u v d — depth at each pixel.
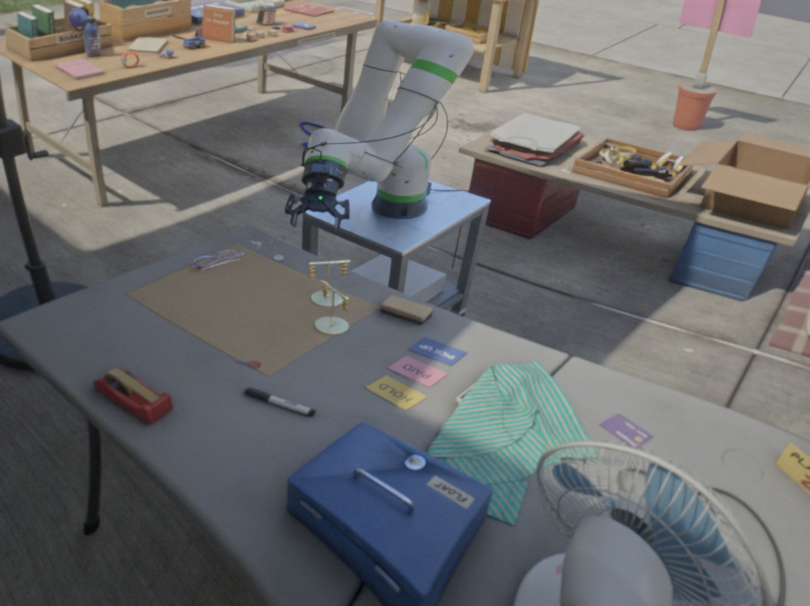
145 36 3.354
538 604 0.827
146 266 1.573
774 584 0.900
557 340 2.295
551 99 4.823
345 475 0.919
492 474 1.018
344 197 2.158
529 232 3.021
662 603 0.655
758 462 1.066
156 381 1.170
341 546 0.858
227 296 1.502
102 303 1.392
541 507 0.962
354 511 0.861
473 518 0.866
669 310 2.488
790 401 1.941
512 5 5.146
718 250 2.560
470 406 1.172
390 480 0.917
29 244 1.913
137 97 4.225
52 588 1.333
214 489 0.948
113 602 1.313
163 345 1.285
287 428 1.092
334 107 4.399
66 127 3.673
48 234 2.618
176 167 3.404
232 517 0.909
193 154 3.571
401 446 0.989
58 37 2.951
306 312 1.479
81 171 3.213
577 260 2.867
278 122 4.096
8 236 2.542
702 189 2.798
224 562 1.373
